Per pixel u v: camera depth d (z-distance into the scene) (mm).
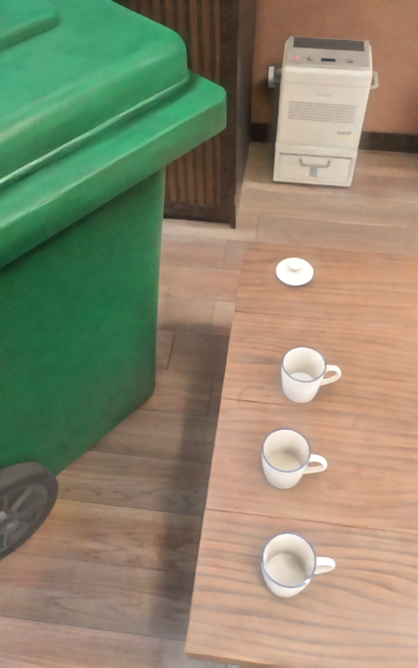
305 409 908
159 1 1597
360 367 955
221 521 802
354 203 2330
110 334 1363
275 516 806
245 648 708
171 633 1397
